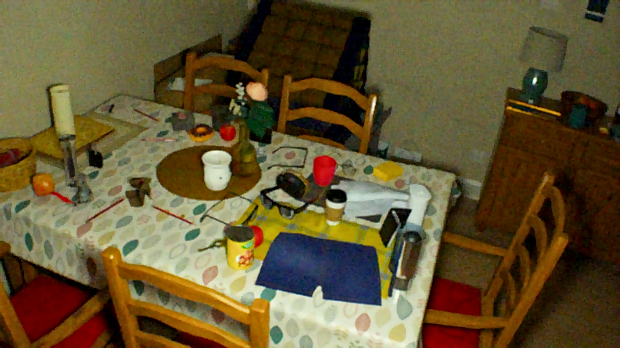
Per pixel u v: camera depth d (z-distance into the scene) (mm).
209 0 2886
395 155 3365
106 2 2104
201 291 1030
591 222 2743
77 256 1498
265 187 1796
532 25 2778
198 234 1536
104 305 1429
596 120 2703
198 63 2236
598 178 2614
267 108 1735
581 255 2959
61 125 1825
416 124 3316
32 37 1779
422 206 1612
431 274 1503
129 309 1187
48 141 1827
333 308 1338
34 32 1781
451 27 2956
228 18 3156
